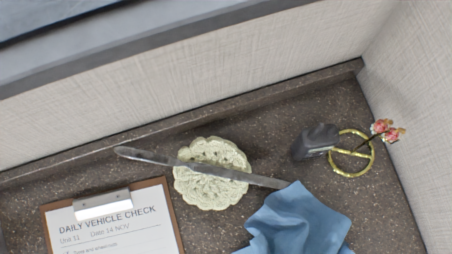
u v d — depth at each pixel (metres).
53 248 0.712
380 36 0.666
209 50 0.533
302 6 0.499
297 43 0.606
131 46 0.437
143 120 0.705
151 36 0.431
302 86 0.745
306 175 0.757
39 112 0.532
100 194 0.732
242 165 0.723
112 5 0.424
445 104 0.550
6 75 0.411
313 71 0.757
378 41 0.678
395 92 0.678
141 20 0.428
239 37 0.526
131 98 0.596
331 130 0.645
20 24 0.413
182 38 0.459
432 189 0.651
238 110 0.756
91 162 0.757
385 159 0.766
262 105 0.777
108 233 0.721
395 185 0.754
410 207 0.749
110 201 0.724
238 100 0.732
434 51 0.536
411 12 0.557
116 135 0.714
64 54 0.417
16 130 0.559
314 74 0.746
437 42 0.523
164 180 0.748
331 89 0.798
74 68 0.438
